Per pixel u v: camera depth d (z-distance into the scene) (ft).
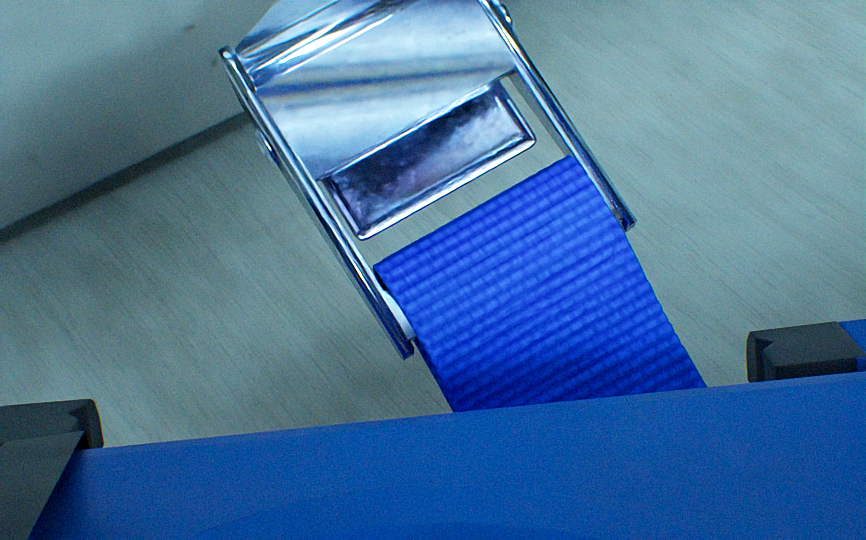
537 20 1.224
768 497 0.403
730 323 0.982
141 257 1.107
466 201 1.095
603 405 0.474
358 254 0.639
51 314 1.082
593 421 0.463
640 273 0.642
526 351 0.637
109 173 1.138
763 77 1.137
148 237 1.121
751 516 0.393
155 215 1.136
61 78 1.085
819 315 0.975
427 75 0.659
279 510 0.299
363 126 0.653
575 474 0.428
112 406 1.014
